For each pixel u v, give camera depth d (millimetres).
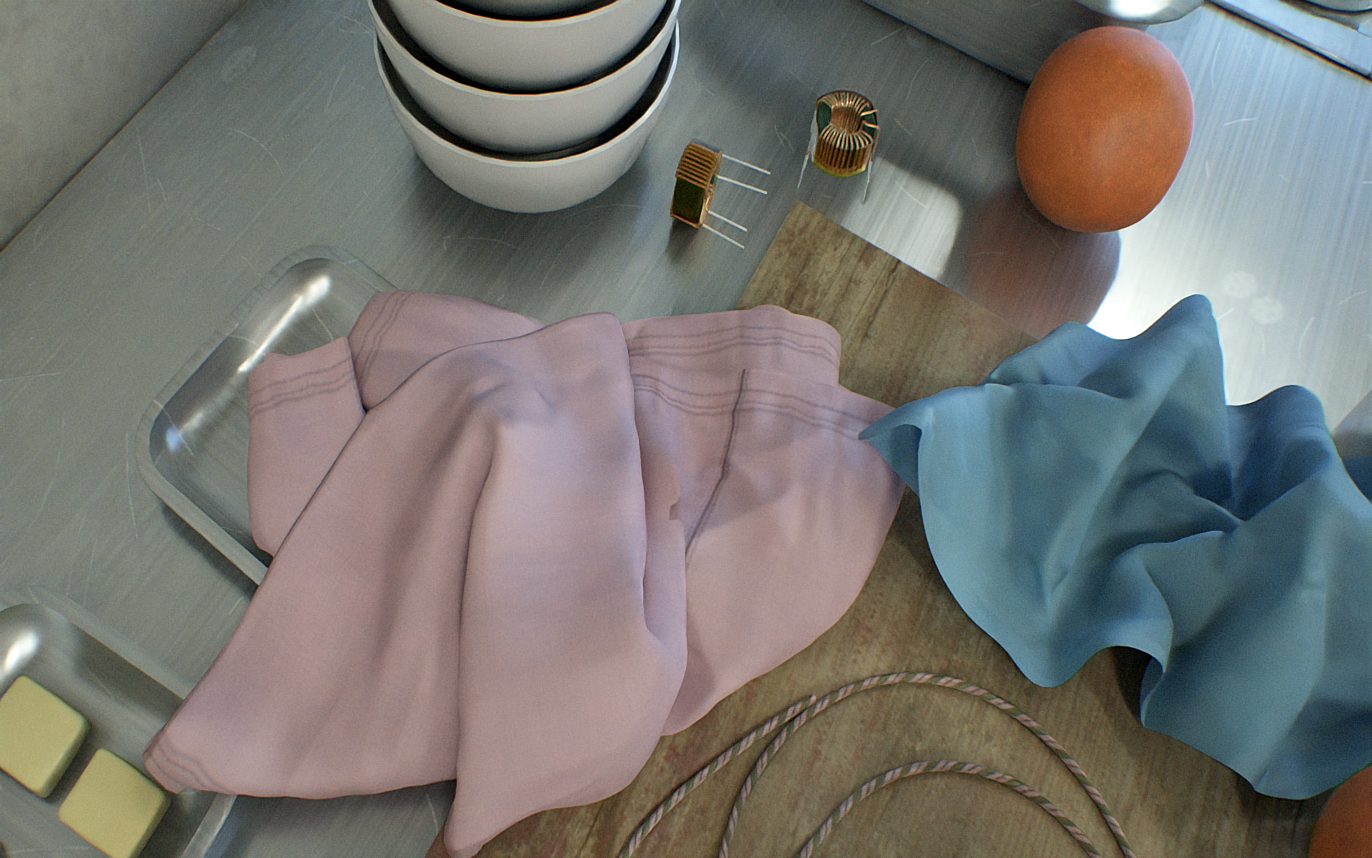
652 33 486
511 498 373
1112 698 411
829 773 394
